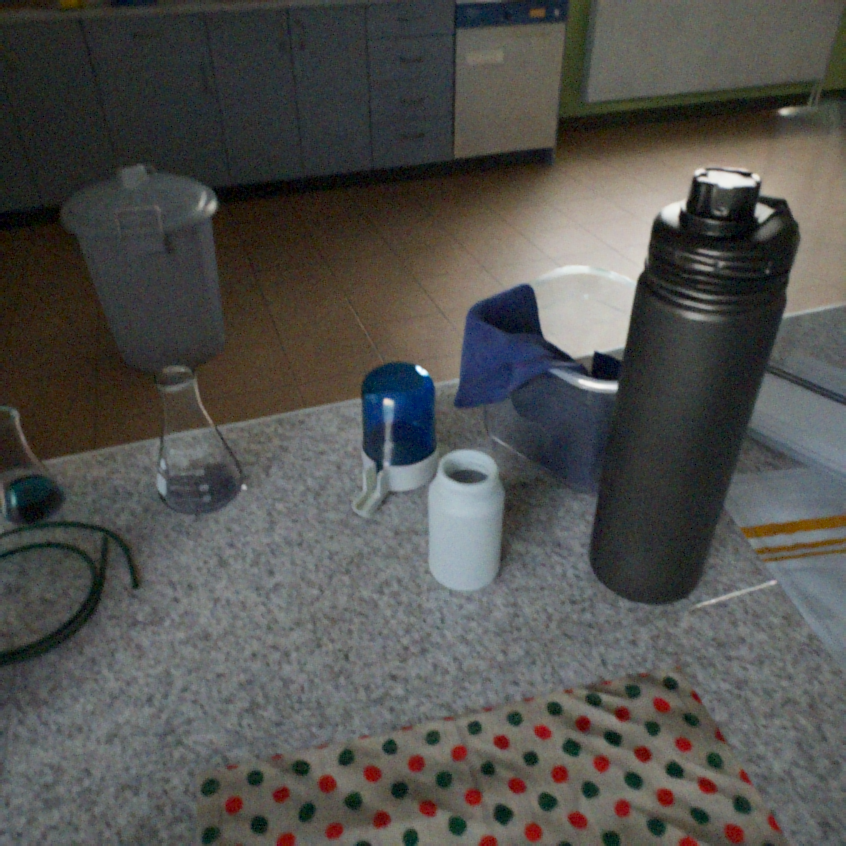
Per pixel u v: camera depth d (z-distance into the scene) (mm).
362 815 358
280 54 3317
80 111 3187
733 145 4379
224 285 2889
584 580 480
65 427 2125
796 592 468
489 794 365
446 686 417
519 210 3529
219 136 3426
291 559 498
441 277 2924
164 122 3318
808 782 369
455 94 3679
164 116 3304
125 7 3034
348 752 384
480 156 3994
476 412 636
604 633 445
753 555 496
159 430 2108
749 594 468
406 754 383
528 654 434
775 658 429
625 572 451
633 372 385
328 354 2445
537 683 418
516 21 3572
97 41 3065
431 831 352
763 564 489
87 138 3254
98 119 3226
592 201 3619
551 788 368
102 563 492
